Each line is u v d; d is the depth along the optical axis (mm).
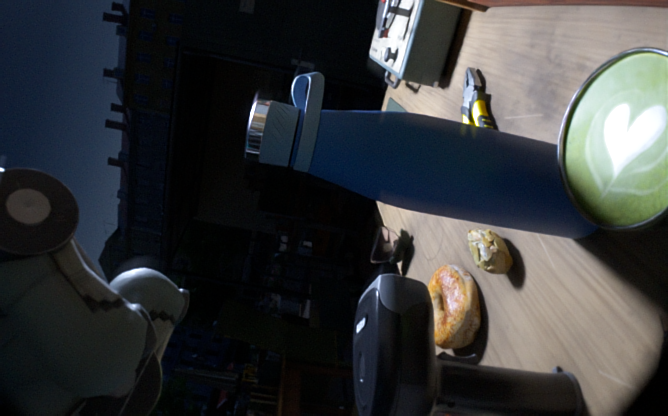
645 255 203
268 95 6829
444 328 372
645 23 232
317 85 254
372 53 883
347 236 4609
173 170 5329
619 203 147
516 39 409
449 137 231
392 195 234
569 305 257
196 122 6668
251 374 5344
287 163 242
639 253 208
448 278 404
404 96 816
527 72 377
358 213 3909
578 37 305
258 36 3099
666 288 180
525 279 315
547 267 291
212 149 7176
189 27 3069
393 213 729
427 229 554
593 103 174
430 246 530
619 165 151
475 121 443
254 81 6732
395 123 234
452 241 469
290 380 2147
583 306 243
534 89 360
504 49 433
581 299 247
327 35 3099
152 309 64
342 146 229
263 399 2049
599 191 160
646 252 203
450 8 562
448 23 569
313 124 233
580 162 176
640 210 135
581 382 223
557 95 323
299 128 233
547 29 353
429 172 224
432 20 568
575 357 236
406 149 225
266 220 7698
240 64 6642
